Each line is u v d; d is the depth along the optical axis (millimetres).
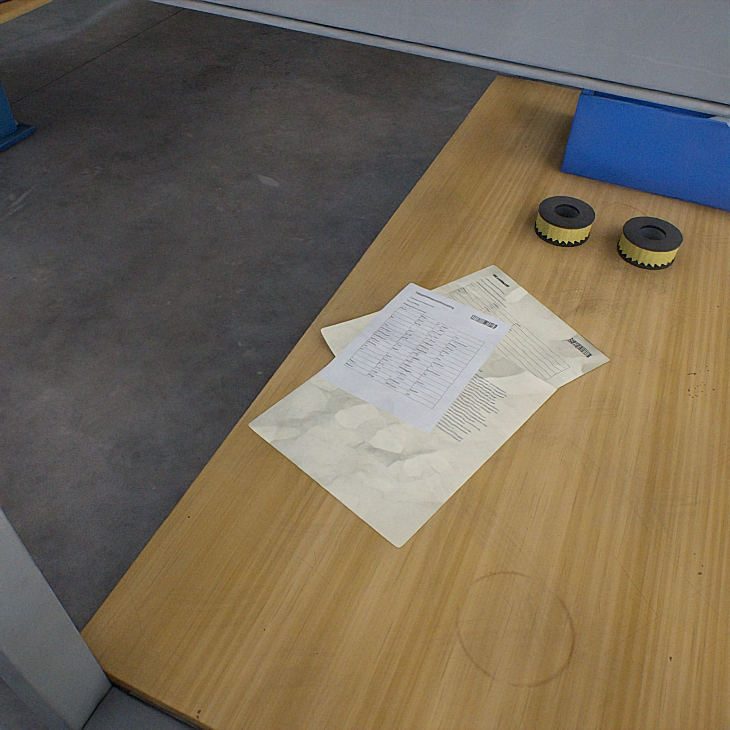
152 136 1592
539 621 608
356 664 578
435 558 647
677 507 693
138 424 1004
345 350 832
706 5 100
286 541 656
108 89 1753
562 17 109
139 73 1823
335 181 1477
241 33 2028
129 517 897
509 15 112
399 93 1779
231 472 709
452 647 590
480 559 648
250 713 549
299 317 1174
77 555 858
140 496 920
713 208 1075
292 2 126
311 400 779
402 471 714
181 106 1699
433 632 598
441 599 619
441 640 594
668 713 557
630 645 595
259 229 1348
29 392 1042
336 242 1325
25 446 972
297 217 1380
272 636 592
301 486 699
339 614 607
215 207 1397
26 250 1283
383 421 759
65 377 1065
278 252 1298
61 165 1494
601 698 564
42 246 1293
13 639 438
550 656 587
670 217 1055
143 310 1176
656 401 792
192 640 588
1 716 728
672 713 557
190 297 1202
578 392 798
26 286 1212
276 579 629
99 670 553
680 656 589
